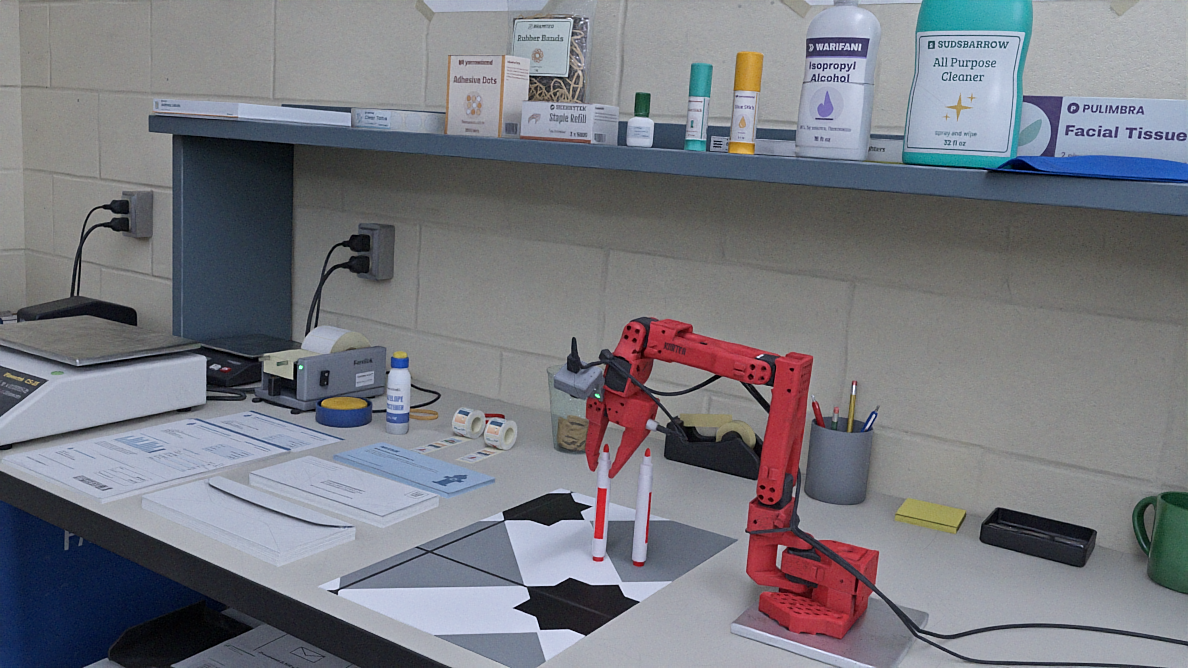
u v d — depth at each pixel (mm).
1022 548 1235
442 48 1794
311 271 2040
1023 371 1315
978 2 1048
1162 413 1232
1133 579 1181
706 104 1243
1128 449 1257
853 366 1440
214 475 1315
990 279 1326
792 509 1024
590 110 1321
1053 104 1126
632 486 1386
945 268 1356
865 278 1417
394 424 1545
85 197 2455
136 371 1490
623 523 1243
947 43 1066
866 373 1430
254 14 2055
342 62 1933
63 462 1302
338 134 1532
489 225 1777
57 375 1410
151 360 1536
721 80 1506
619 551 1155
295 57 2002
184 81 2201
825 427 1407
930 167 1059
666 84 1557
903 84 1361
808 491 1394
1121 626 1053
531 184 1717
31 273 2626
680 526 1246
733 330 1538
